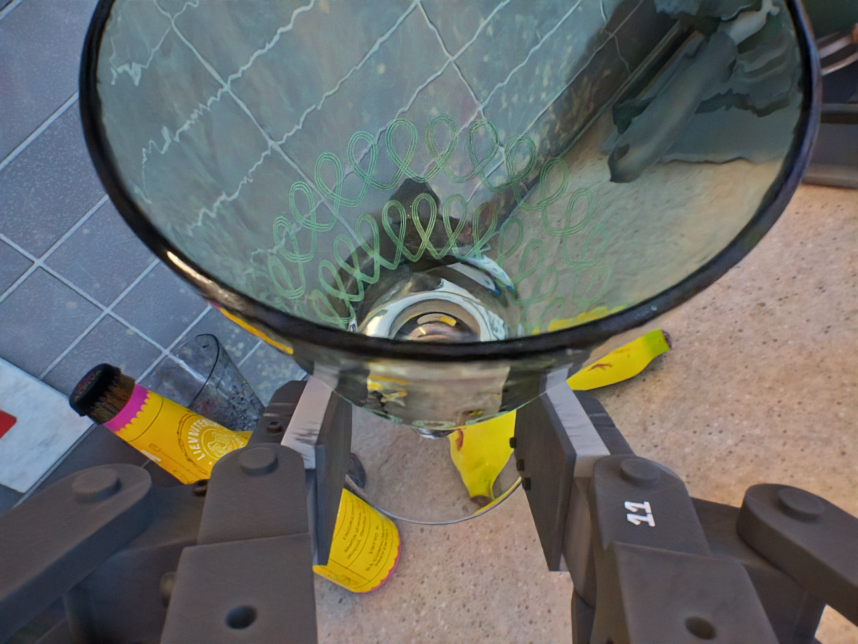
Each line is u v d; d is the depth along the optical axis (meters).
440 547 0.378
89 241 0.386
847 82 0.417
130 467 0.074
